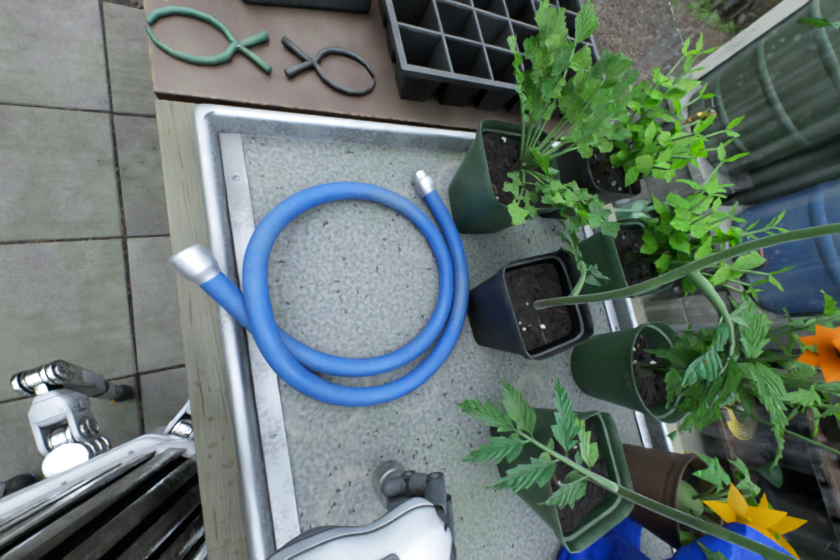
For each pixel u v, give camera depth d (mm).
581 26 205
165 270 866
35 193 784
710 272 1909
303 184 277
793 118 1160
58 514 385
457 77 318
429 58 341
